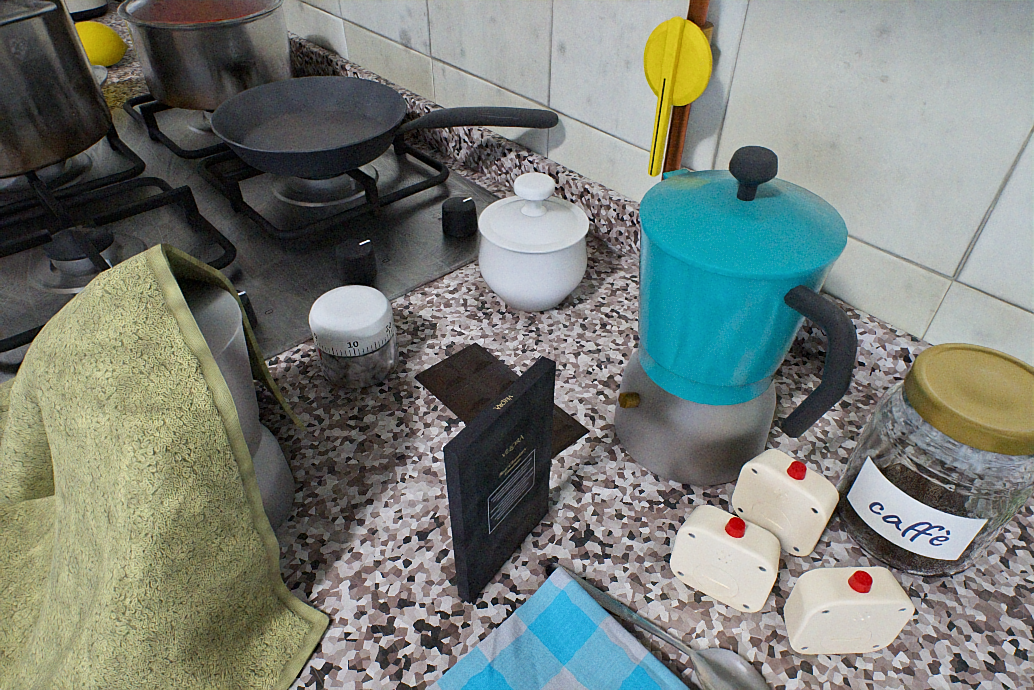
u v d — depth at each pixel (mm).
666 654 375
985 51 399
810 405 356
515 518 399
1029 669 371
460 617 390
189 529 315
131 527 301
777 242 350
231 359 349
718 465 443
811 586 352
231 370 352
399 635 382
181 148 831
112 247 639
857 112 467
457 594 400
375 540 427
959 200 444
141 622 303
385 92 773
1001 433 336
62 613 337
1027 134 402
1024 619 392
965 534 375
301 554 420
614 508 446
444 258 655
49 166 755
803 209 370
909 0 416
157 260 325
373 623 387
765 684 356
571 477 465
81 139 717
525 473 384
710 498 453
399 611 392
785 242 350
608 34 594
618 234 669
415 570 412
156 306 322
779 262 343
